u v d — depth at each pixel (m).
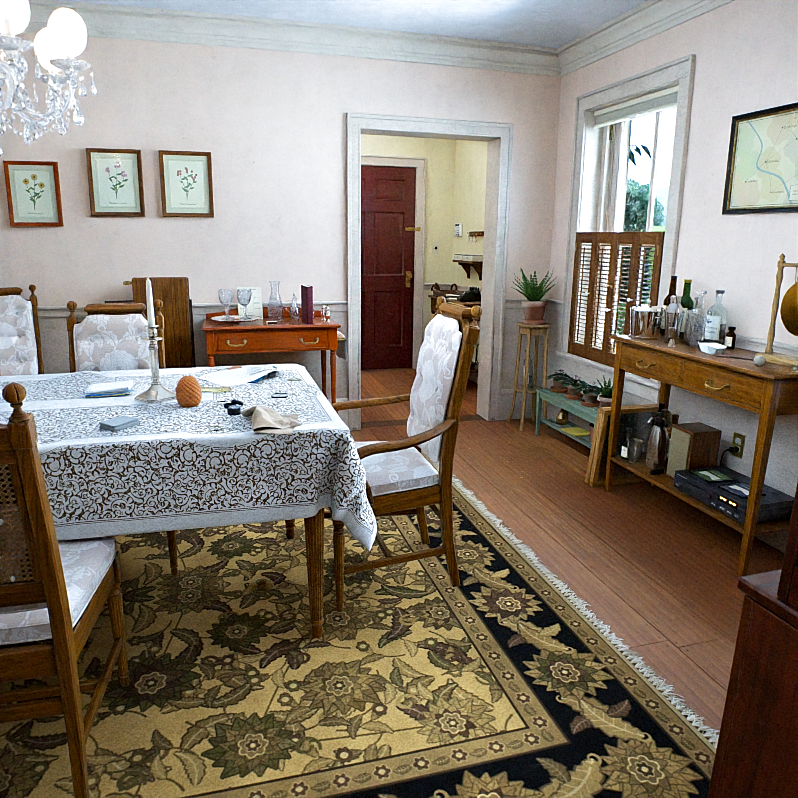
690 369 2.748
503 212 4.400
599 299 4.287
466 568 2.585
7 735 1.658
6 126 3.492
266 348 3.757
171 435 1.771
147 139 3.706
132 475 1.699
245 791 1.510
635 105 3.661
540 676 1.939
